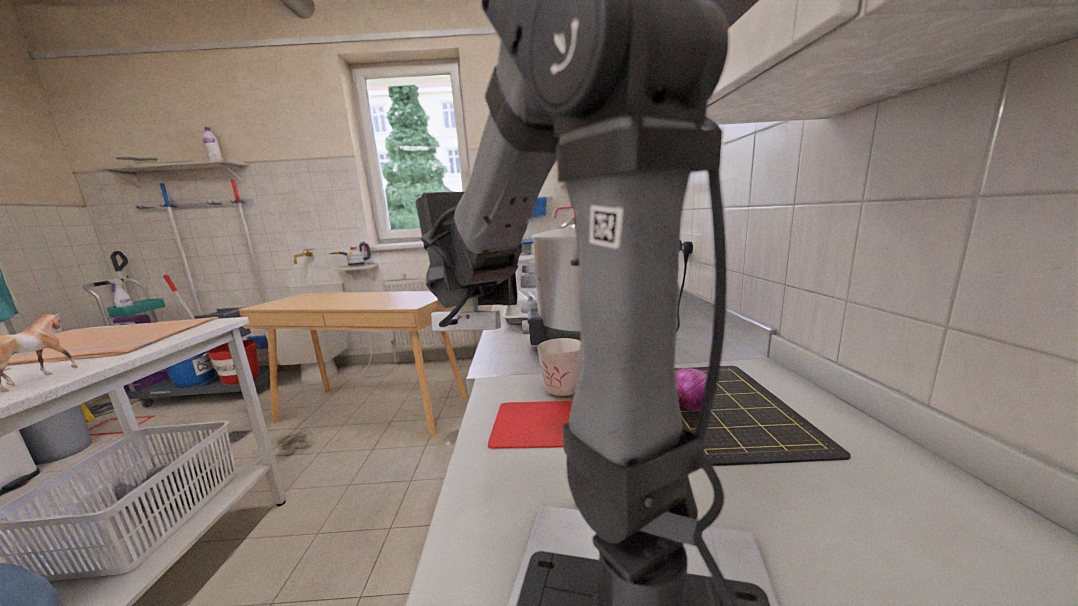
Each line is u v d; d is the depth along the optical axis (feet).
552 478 1.536
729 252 3.123
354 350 11.381
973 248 1.411
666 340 0.756
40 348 3.238
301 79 9.473
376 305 7.231
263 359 11.365
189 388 9.214
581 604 0.968
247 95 9.528
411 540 5.014
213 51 9.257
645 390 0.751
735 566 1.081
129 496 3.878
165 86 9.420
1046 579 1.024
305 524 5.397
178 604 4.331
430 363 11.274
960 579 1.038
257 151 9.871
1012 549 1.115
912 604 0.983
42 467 7.178
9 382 3.097
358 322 7.071
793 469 1.503
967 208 1.422
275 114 9.659
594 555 1.143
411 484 6.091
